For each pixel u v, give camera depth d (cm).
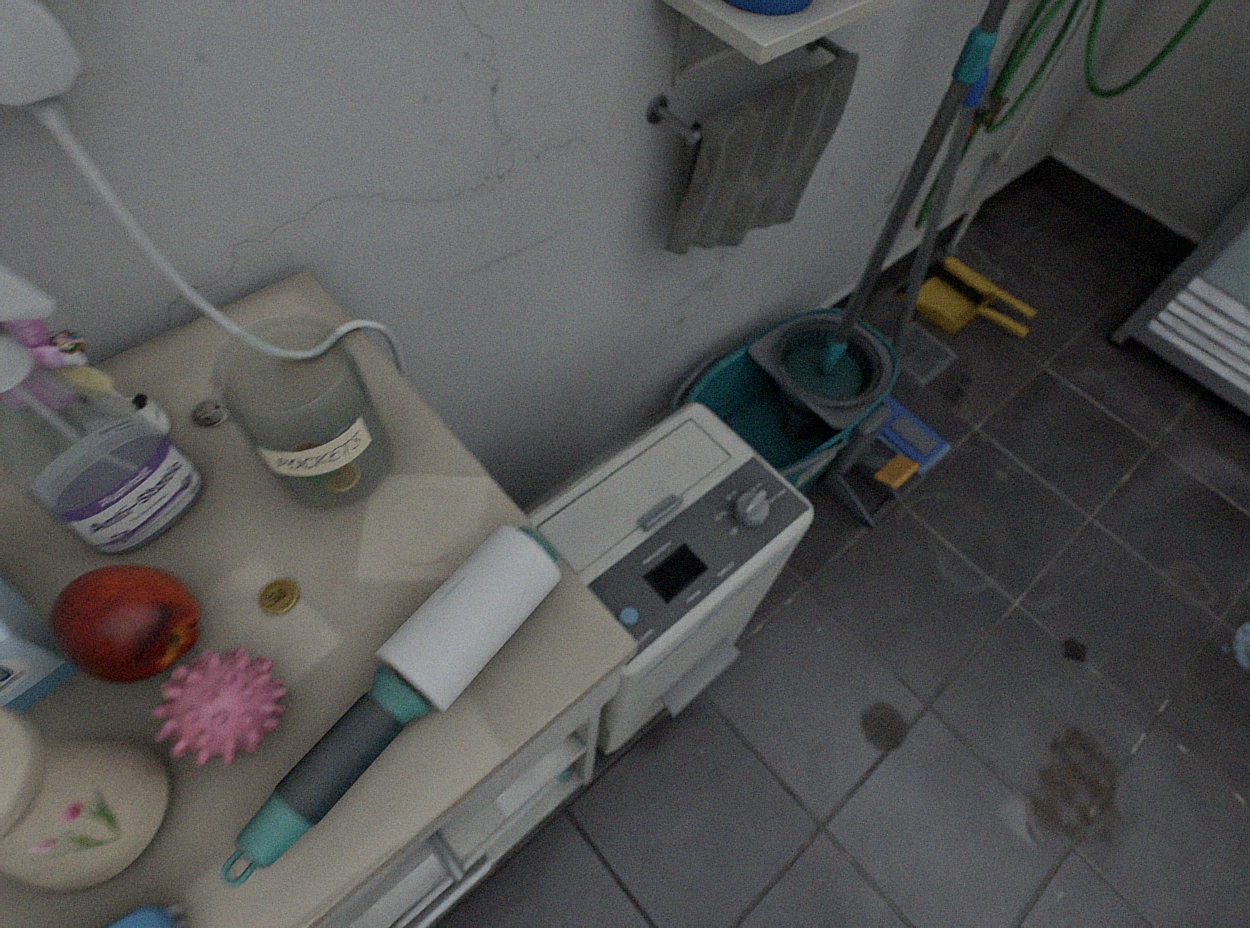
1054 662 133.0
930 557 142.2
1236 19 158.5
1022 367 171.5
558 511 81.7
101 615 37.7
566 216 81.1
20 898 36.5
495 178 70.0
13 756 28.8
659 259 101.0
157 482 44.2
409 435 52.9
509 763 48.1
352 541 48.2
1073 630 136.7
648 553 79.7
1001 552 144.3
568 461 126.9
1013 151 180.7
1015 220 200.8
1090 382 170.9
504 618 42.0
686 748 119.3
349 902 43.7
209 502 48.7
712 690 124.7
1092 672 132.6
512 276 81.9
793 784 117.8
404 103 57.9
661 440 87.7
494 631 41.6
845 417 126.5
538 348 95.7
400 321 74.6
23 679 39.6
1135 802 121.1
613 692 57.6
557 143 72.4
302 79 51.2
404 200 64.5
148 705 41.7
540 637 45.9
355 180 59.7
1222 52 163.3
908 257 178.7
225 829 38.8
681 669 98.2
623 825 112.4
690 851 111.4
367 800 40.2
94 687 42.0
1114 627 137.8
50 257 48.1
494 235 75.3
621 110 75.4
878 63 105.0
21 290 33.0
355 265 65.7
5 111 41.3
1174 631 138.5
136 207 49.6
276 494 49.5
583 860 109.5
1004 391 167.0
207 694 36.4
